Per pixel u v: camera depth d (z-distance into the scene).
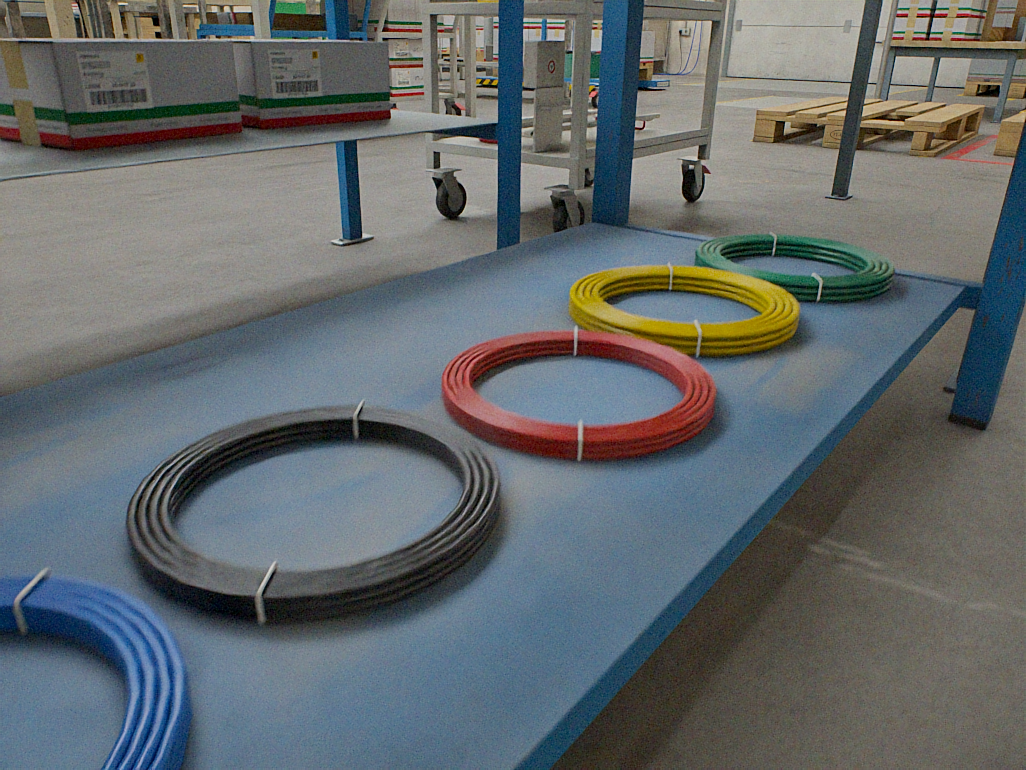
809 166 3.095
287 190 2.466
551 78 1.846
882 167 3.100
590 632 0.405
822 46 8.862
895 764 0.551
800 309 0.892
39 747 0.336
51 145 1.094
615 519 0.500
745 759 0.553
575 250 1.118
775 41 9.150
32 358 1.195
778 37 9.116
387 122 1.459
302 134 1.274
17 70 1.065
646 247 1.140
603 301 0.907
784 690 0.612
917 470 0.927
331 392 0.668
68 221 2.031
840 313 0.881
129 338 1.278
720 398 0.670
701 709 0.593
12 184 2.486
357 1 3.919
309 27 3.709
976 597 0.717
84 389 0.666
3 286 1.520
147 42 1.113
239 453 0.560
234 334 0.791
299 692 0.366
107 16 3.962
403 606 0.422
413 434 0.577
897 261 1.795
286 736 0.343
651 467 0.561
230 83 1.240
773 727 0.579
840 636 0.668
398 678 0.375
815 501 0.861
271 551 0.464
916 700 0.604
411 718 0.353
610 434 0.568
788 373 0.722
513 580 0.443
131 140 1.125
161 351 0.747
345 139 1.230
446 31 4.230
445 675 0.377
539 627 0.408
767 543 0.789
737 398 0.670
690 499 0.523
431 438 0.563
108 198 2.309
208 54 1.197
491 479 0.513
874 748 0.563
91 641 0.387
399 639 0.399
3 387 1.098
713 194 2.517
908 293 0.954
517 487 0.534
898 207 2.370
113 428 0.603
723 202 2.399
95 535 0.476
